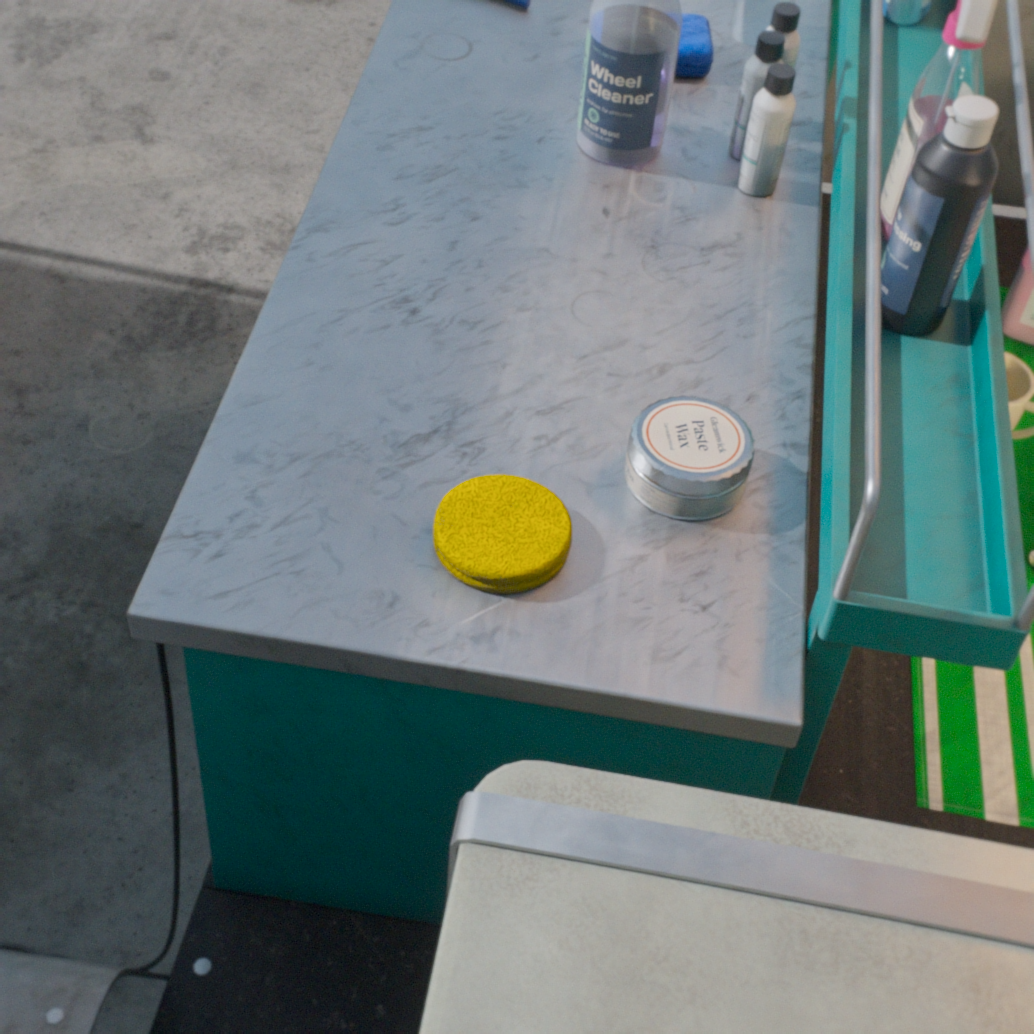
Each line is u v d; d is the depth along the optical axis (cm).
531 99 155.6
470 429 121.7
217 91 314.2
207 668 111.4
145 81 314.4
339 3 341.8
